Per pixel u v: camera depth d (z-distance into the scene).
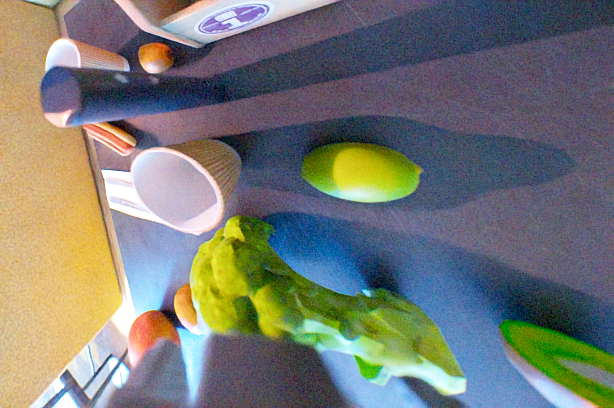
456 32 0.153
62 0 1.053
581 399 0.109
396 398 0.189
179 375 0.092
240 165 0.245
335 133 0.201
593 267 0.129
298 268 0.230
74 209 0.860
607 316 0.127
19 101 0.821
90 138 0.988
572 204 0.131
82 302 0.781
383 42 0.177
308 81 0.211
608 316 0.127
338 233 0.205
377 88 0.181
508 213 0.146
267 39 0.231
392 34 0.173
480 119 0.150
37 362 0.642
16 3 0.934
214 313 0.158
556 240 0.136
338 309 0.167
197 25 0.206
